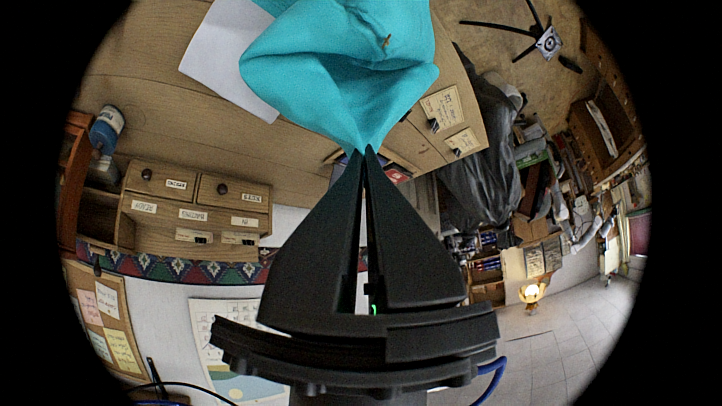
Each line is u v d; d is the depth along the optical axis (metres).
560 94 0.717
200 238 0.359
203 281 0.371
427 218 1.111
